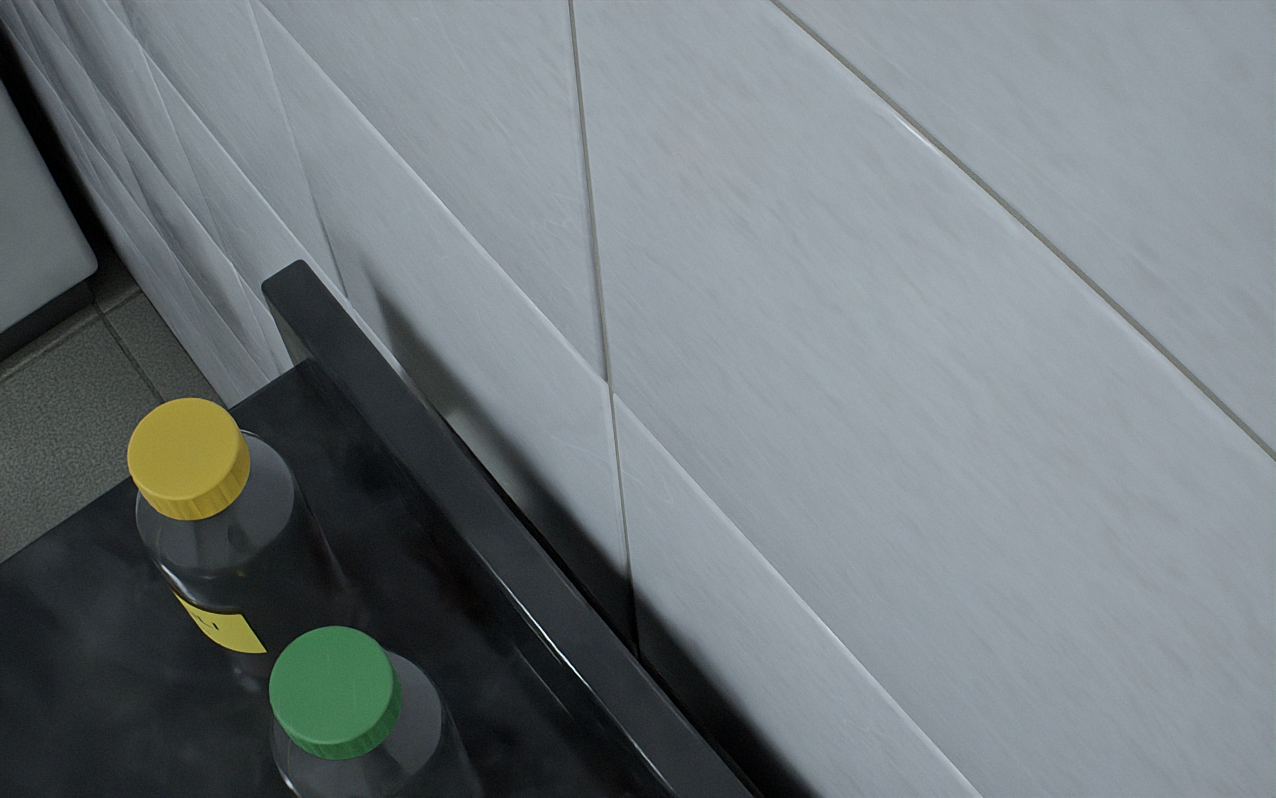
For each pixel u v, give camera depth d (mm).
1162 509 238
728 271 325
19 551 610
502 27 349
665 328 377
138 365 1645
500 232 442
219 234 927
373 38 434
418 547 607
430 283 547
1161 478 234
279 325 610
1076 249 218
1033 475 267
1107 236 210
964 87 217
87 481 1579
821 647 422
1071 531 267
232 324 1132
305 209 656
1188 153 186
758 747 549
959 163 233
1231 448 214
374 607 596
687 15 273
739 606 464
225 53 611
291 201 672
